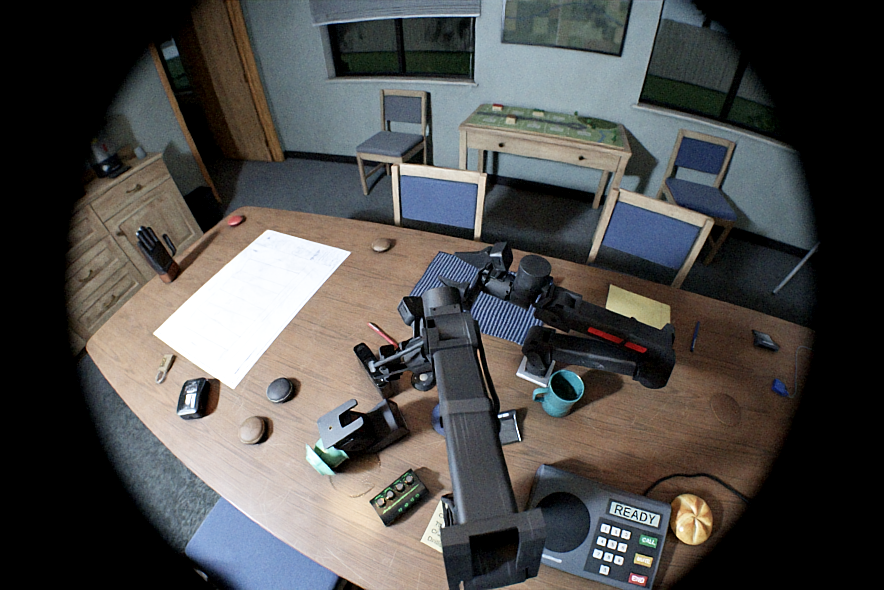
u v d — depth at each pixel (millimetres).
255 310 975
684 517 506
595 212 2660
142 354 844
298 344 884
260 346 877
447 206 1512
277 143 3442
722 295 1938
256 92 2998
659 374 563
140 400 734
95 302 1644
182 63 3129
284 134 3445
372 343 886
